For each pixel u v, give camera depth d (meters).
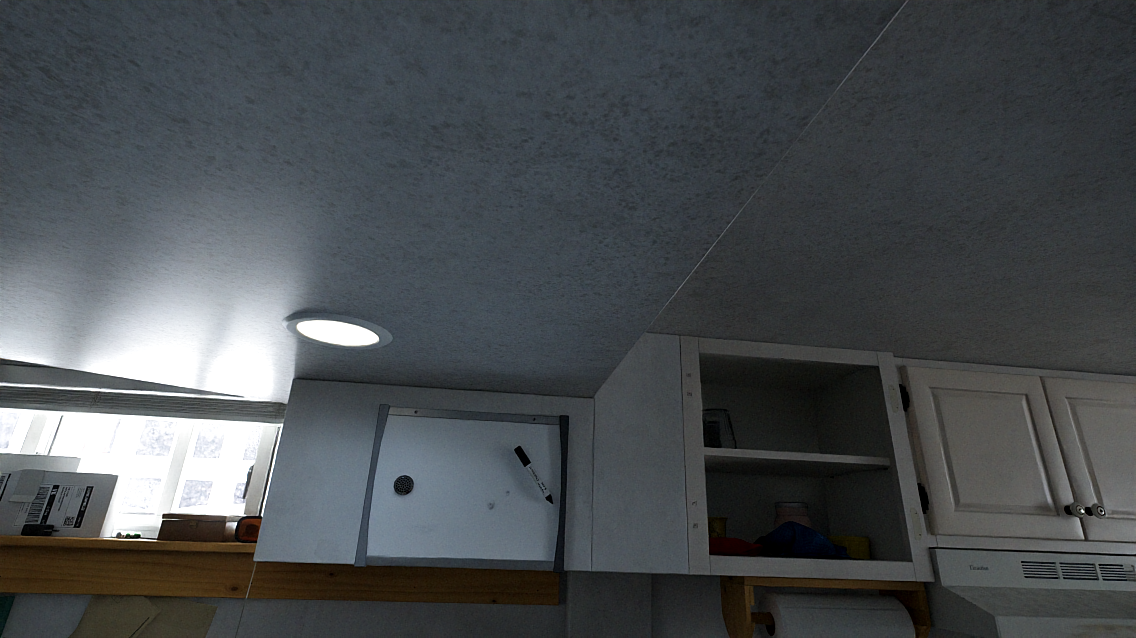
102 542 1.205
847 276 0.949
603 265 0.597
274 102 0.384
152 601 1.208
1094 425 1.319
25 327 0.864
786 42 0.323
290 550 0.994
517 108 0.381
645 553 1.072
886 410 1.250
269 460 1.472
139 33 0.333
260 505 1.437
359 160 0.441
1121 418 1.336
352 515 1.027
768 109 0.374
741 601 1.108
